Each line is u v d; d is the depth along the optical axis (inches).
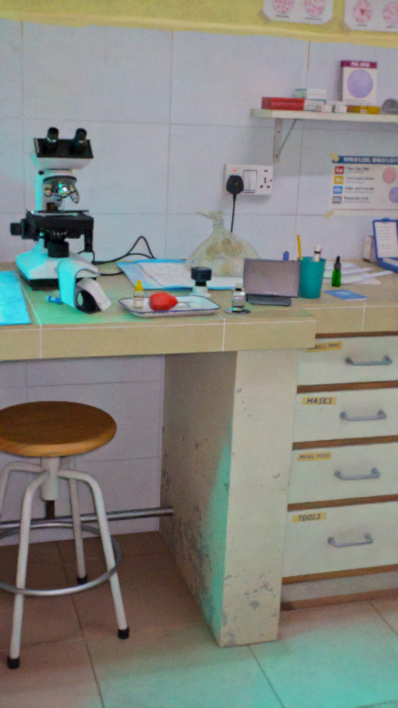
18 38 92.16
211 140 100.95
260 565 88.38
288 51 100.59
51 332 73.58
